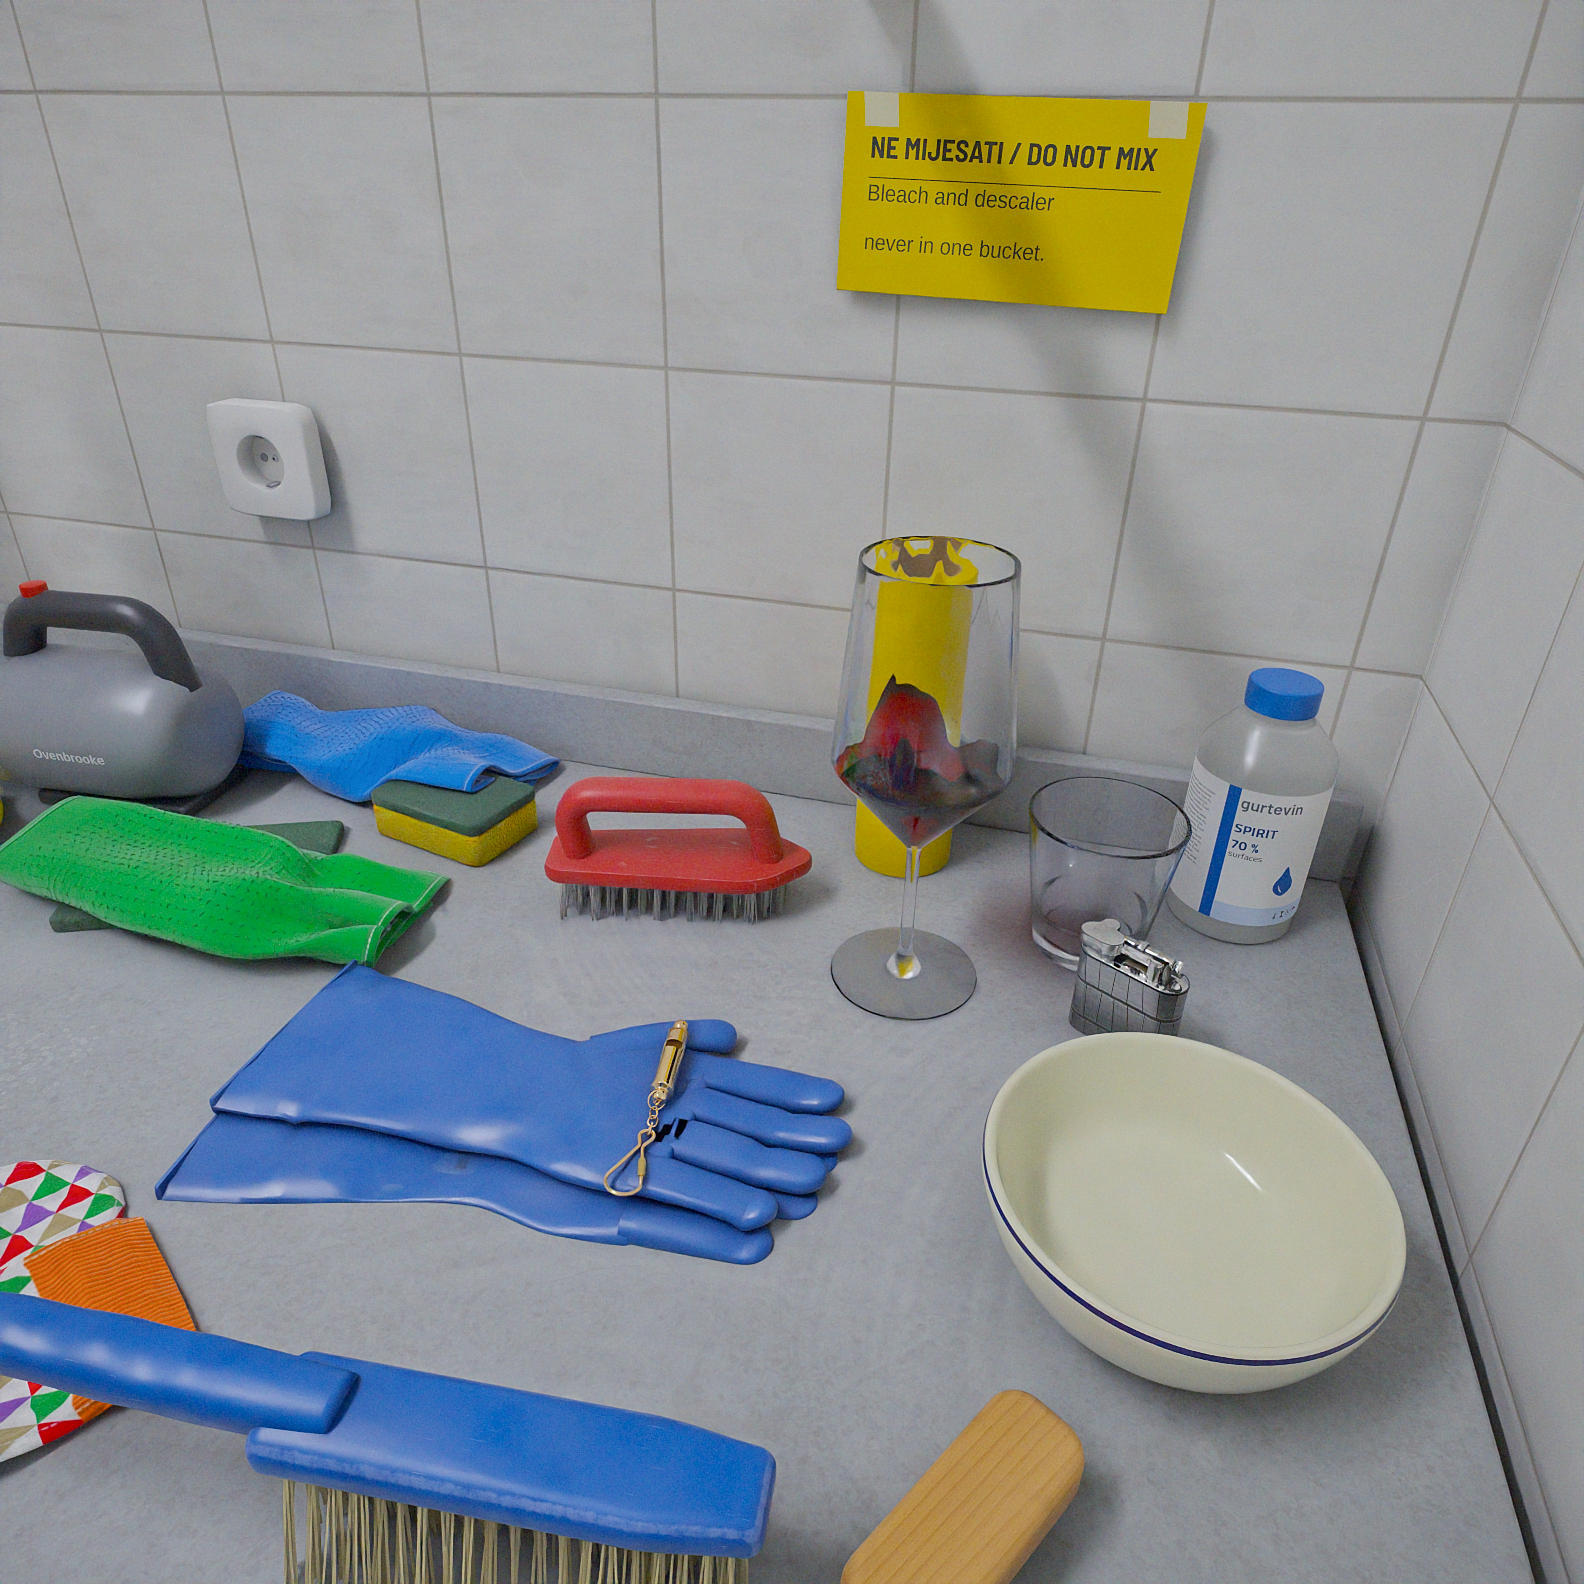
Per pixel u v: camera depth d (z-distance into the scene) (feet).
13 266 2.632
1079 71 1.877
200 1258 1.492
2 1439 1.247
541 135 2.164
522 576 2.649
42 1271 1.420
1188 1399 1.346
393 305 2.415
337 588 2.817
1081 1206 1.552
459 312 2.381
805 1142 1.649
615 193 2.177
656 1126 1.646
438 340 2.424
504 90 2.144
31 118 2.442
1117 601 2.284
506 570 2.654
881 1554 1.087
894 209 2.027
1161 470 2.141
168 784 2.395
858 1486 1.249
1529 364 1.873
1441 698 2.052
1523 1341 1.386
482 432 2.500
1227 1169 1.595
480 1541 1.191
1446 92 1.757
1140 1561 1.187
